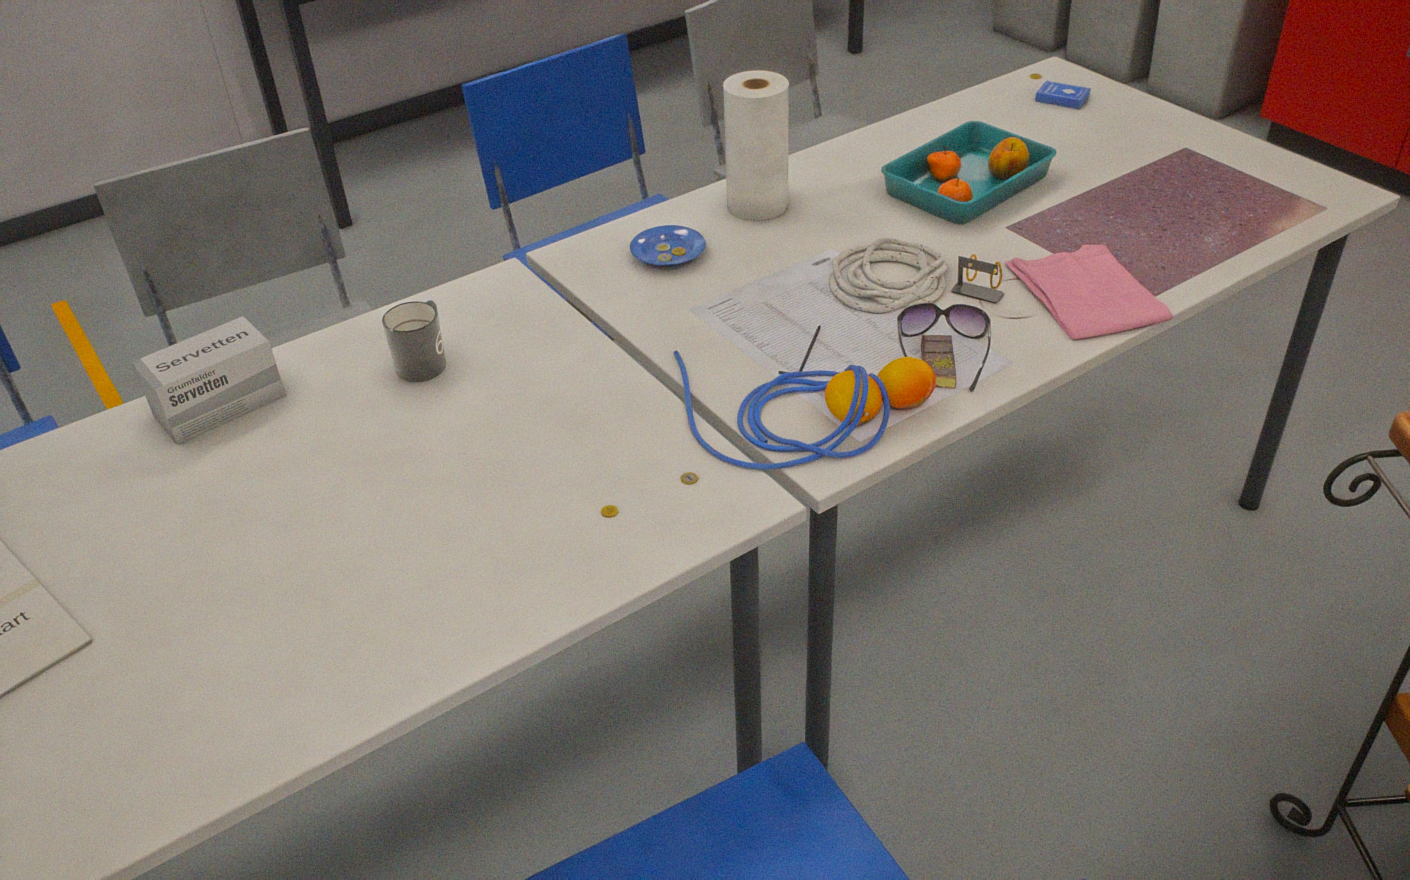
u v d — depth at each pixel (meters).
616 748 2.250
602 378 1.868
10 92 3.564
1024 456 2.815
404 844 2.117
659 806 2.153
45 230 3.802
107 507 1.692
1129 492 2.710
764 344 1.917
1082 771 2.171
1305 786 2.130
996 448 2.841
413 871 2.077
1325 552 2.548
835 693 2.324
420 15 4.150
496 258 3.575
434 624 1.502
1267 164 2.287
